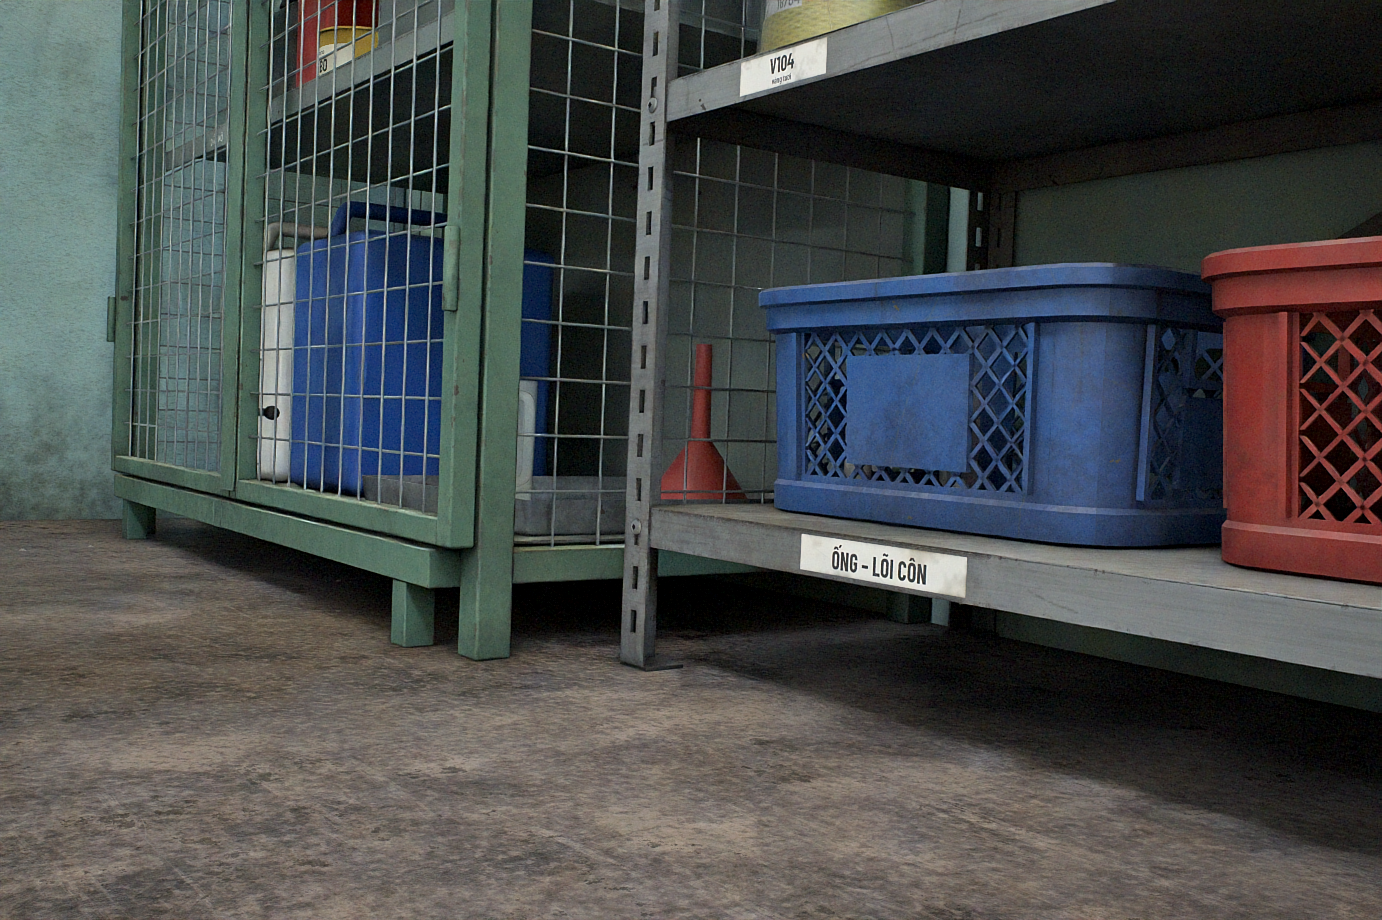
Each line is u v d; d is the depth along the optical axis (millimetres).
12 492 2230
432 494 1404
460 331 1125
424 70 1501
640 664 1138
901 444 1020
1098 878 652
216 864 623
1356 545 737
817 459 1101
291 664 1103
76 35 2253
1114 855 689
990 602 831
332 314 1730
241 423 1587
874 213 1539
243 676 1048
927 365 996
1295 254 749
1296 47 948
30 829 662
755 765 840
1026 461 917
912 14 892
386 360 1690
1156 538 911
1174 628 727
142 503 1924
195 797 726
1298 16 879
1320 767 893
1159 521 911
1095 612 768
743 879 631
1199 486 939
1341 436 745
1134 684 1163
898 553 895
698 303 1812
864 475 1056
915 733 945
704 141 1805
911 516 1011
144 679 1022
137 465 1961
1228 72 1020
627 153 1932
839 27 1033
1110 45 961
